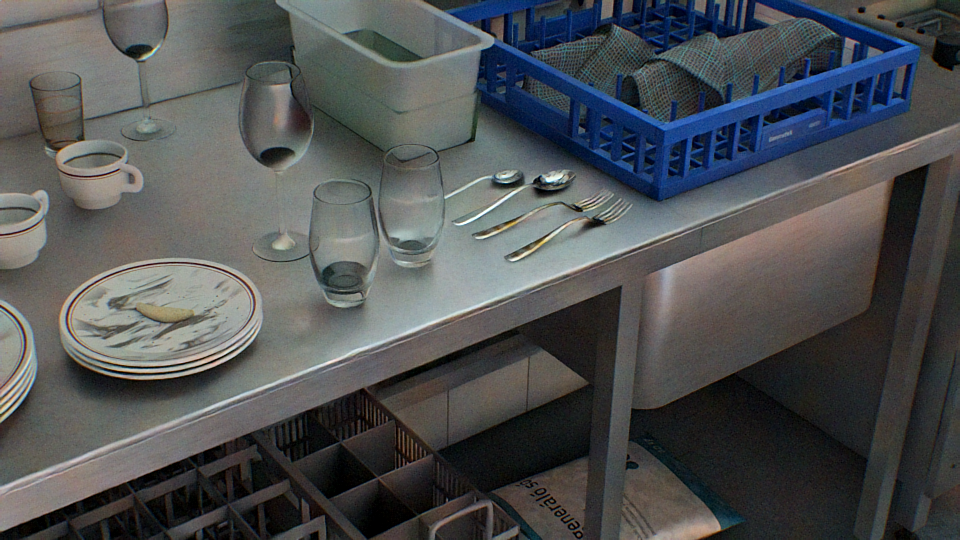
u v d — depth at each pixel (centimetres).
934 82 213.2
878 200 206.6
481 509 208.6
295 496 196.4
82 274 159.5
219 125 194.8
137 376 138.8
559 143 190.9
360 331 150.3
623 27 226.9
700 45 198.2
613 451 186.4
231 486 199.3
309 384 143.2
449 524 208.1
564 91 186.6
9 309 143.7
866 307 218.0
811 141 192.1
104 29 191.1
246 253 164.3
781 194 179.3
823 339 248.5
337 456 218.6
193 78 202.8
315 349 147.2
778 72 207.0
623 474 190.2
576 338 199.3
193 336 144.7
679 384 195.7
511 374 277.8
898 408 230.7
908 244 226.5
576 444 276.7
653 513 247.4
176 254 163.8
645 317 187.0
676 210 175.7
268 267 161.6
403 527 202.0
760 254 194.2
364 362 146.6
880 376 240.0
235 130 193.5
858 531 246.9
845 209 202.3
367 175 182.4
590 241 168.4
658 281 184.0
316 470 217.1
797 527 256.7
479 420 277.8
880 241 212.5
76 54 190.2
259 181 180.4
